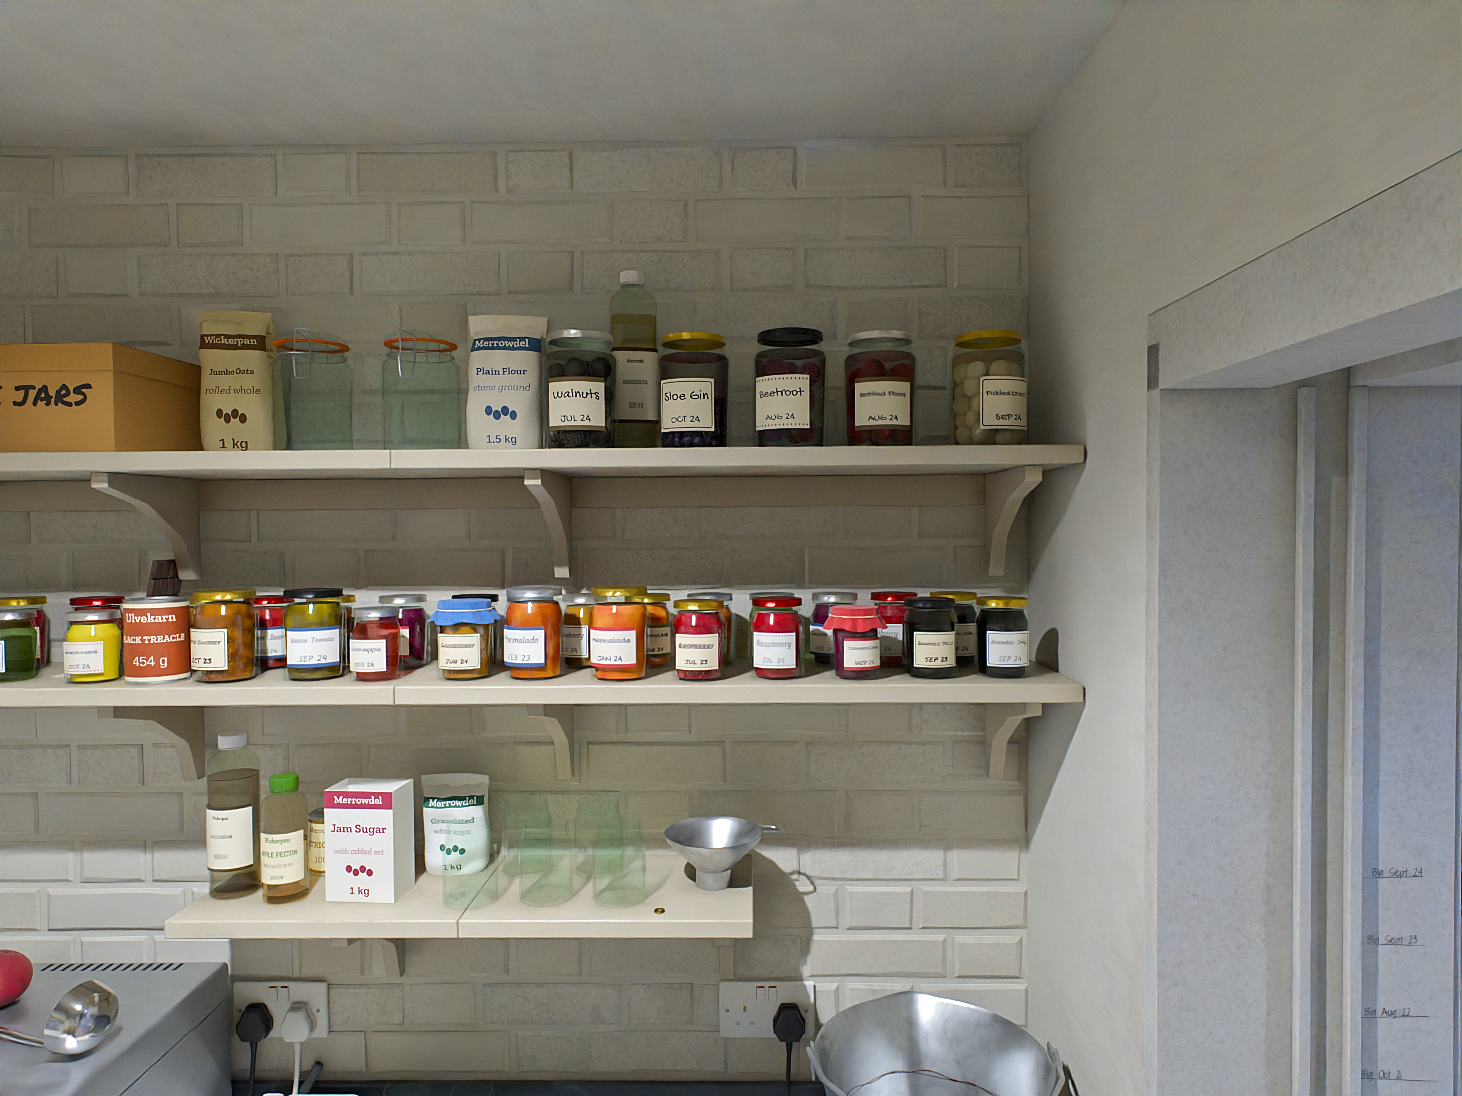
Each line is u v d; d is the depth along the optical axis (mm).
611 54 1145
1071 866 1230
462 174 1408
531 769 1431
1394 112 612
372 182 1411
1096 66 1128
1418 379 907
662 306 1408
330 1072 1455
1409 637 959
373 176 1411
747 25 1081
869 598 1416
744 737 1429
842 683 1183
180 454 1180
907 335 1235
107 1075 1146
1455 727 961
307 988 1438
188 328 1422
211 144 1408
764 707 1423
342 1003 1447
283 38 1106
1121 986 1068
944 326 1401
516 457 1172
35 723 1446
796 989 1424
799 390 1193
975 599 1317
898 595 1305
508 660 1221
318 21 1069
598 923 1187
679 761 1427
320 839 1343
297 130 1359
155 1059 1237
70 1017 1133
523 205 1408
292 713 1437
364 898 1250
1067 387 1233
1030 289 1393
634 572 1420
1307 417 942
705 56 1151
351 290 1417
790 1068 1411
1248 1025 973
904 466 1196
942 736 1423
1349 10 657
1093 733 1148
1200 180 871
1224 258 827
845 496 1389
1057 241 1271
